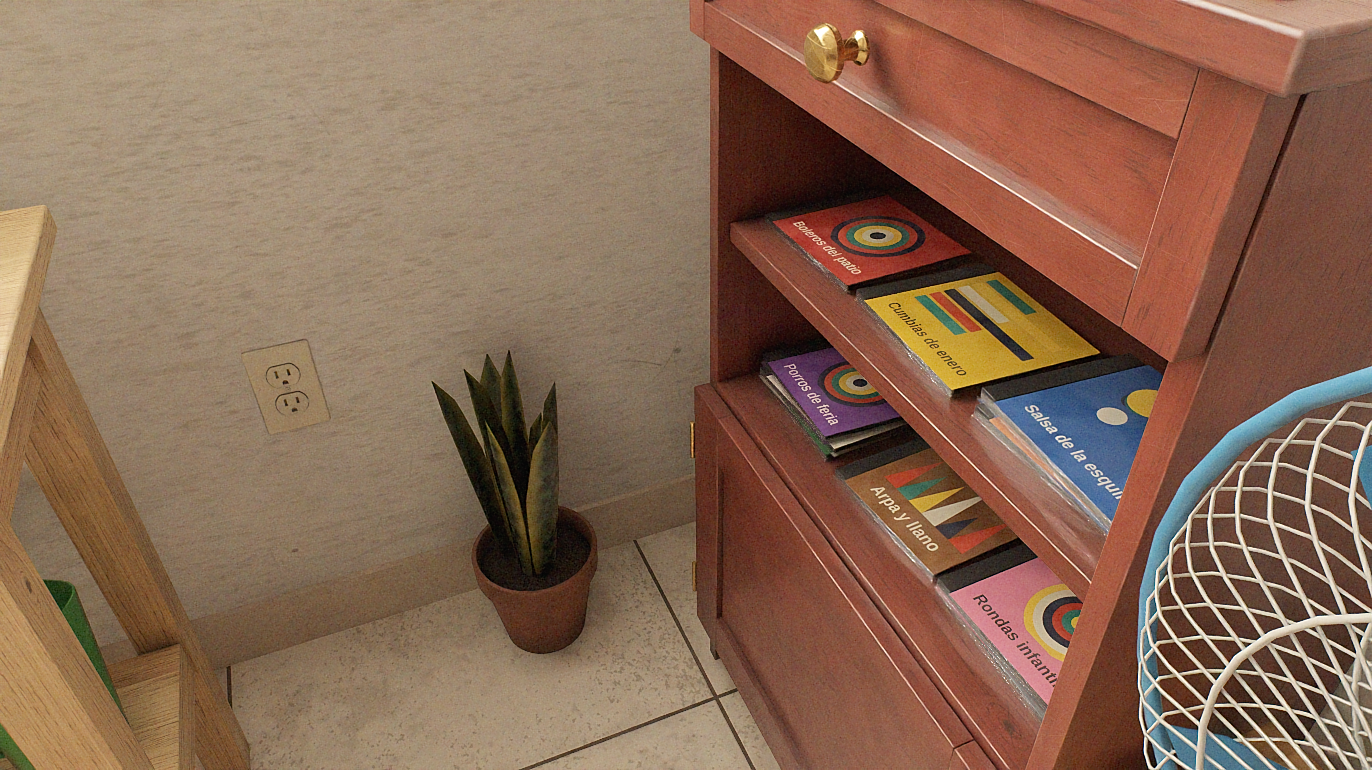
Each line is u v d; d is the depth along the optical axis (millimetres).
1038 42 421
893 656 718
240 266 982
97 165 879
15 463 678
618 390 1272
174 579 1158
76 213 894
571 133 1045
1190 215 369
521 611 1188
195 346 1009
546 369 1206
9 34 799
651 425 1330
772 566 929
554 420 1141
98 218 904
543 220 1090
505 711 1194
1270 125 337
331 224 995
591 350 1218
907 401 661
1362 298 423
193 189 923
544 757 1143
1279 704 688
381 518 1232
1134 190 402
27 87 824
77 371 975
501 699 1209
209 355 1021
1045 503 576
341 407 1119
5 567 599
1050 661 675
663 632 1291
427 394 1157
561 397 1240
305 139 939
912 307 738
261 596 1225
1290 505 512
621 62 1024
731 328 950
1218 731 668
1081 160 425
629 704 1201
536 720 1184
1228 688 628
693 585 1174
